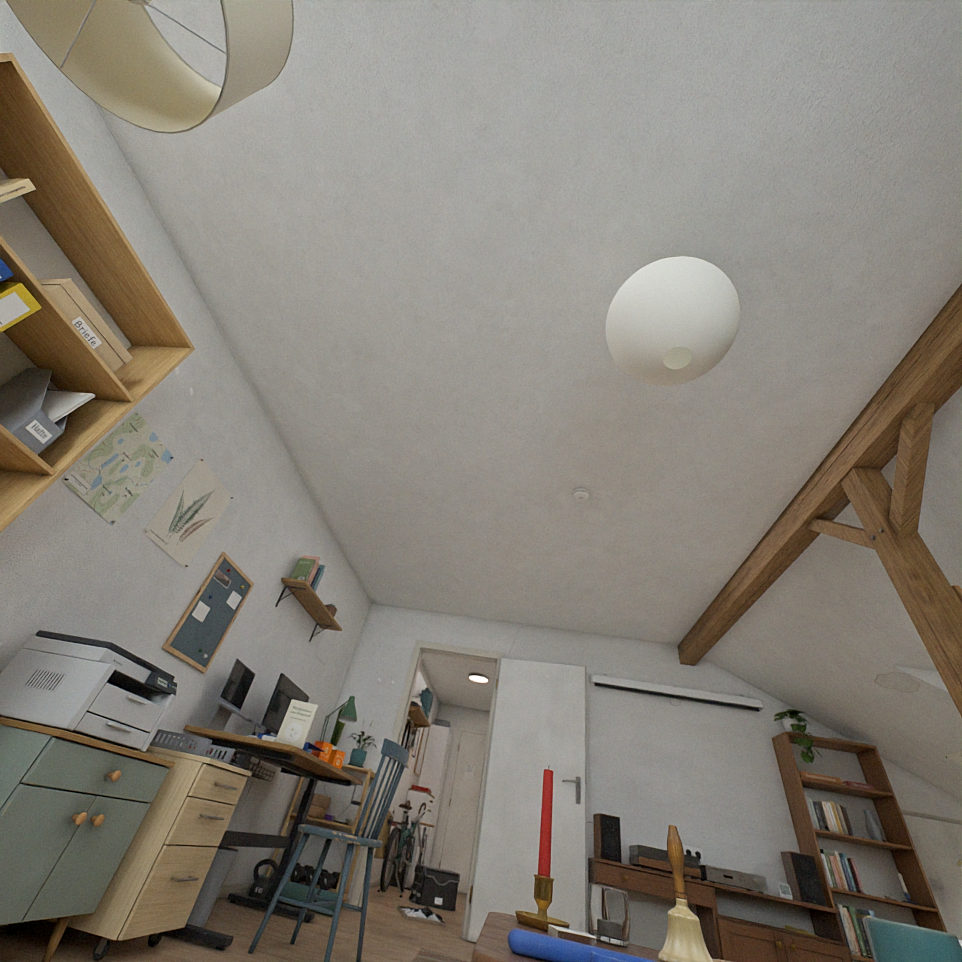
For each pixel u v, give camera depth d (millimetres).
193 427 2262
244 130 1667
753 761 3778
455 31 1369
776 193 1540
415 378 2430
